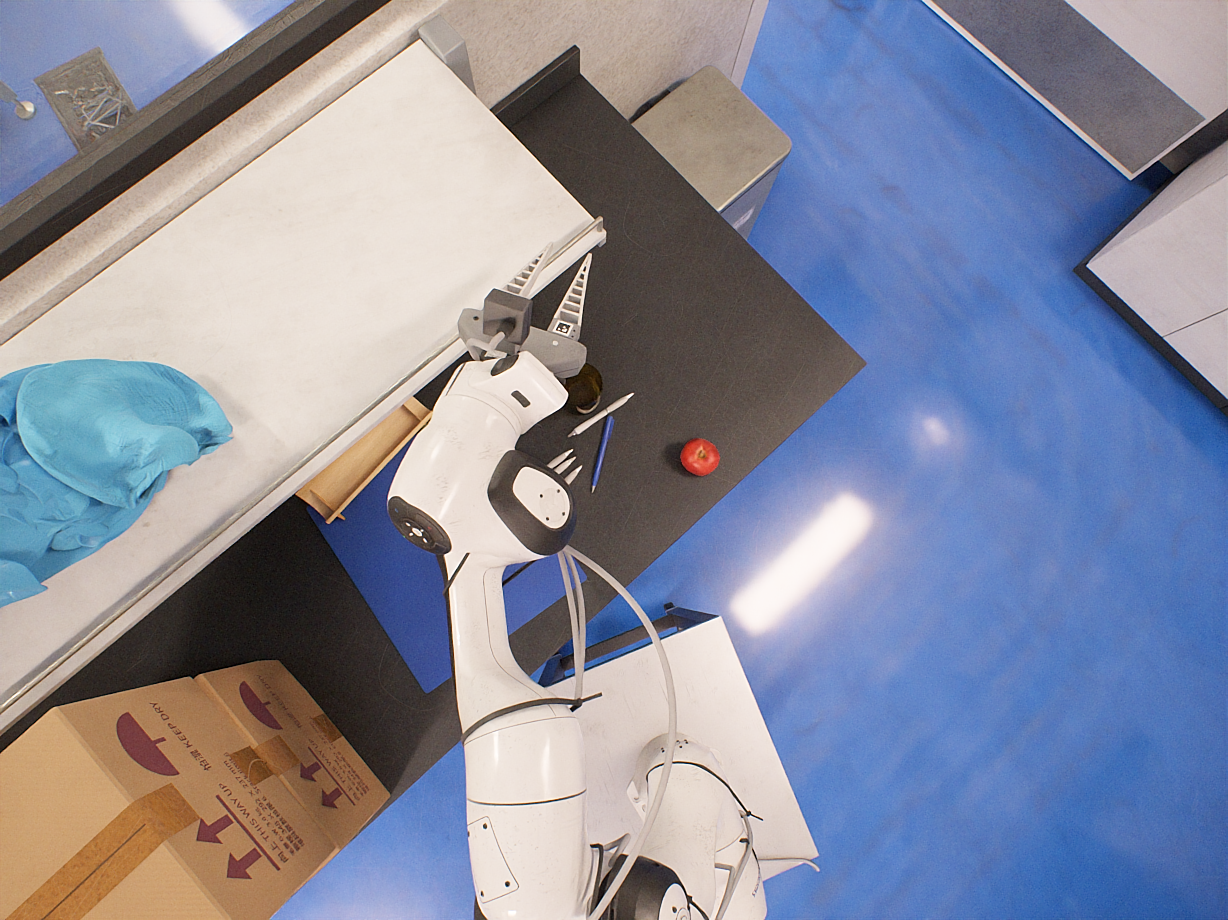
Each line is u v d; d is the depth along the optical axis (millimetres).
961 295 2197
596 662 1967
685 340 1247
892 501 2075
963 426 2122
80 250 905
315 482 1150
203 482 863
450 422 642
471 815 604
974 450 2110
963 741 1961
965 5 2273
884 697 1975
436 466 612
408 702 1125
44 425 764
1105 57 2073
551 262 897
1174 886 1912
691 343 1246
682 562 2023
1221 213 1709
